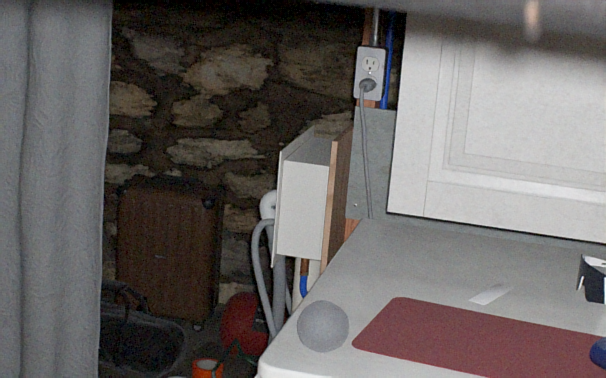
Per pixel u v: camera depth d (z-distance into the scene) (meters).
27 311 2.625
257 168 4.275
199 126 4.277
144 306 3.777
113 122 4.368
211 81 4.214
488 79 1.665
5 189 2.640
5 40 2.544
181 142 4.305
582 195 1.678
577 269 1.865
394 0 0.446
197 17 4.162
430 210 1.737
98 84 2.523
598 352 1.439
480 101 1.676
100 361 3.703
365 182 2.267
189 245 4.011
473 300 1.684
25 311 2.633
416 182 1.731
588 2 0.417
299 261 2.288
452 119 1.706
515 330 1.572
